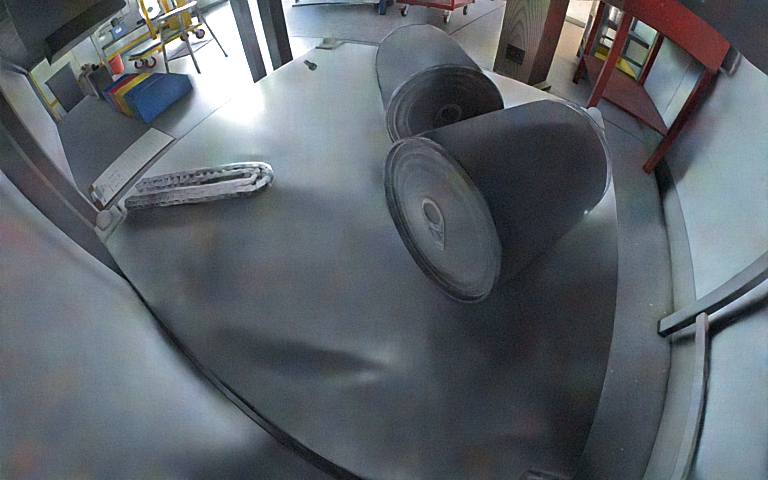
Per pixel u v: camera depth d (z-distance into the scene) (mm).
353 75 290
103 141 756
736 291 230
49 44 452
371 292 151
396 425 113
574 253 157
